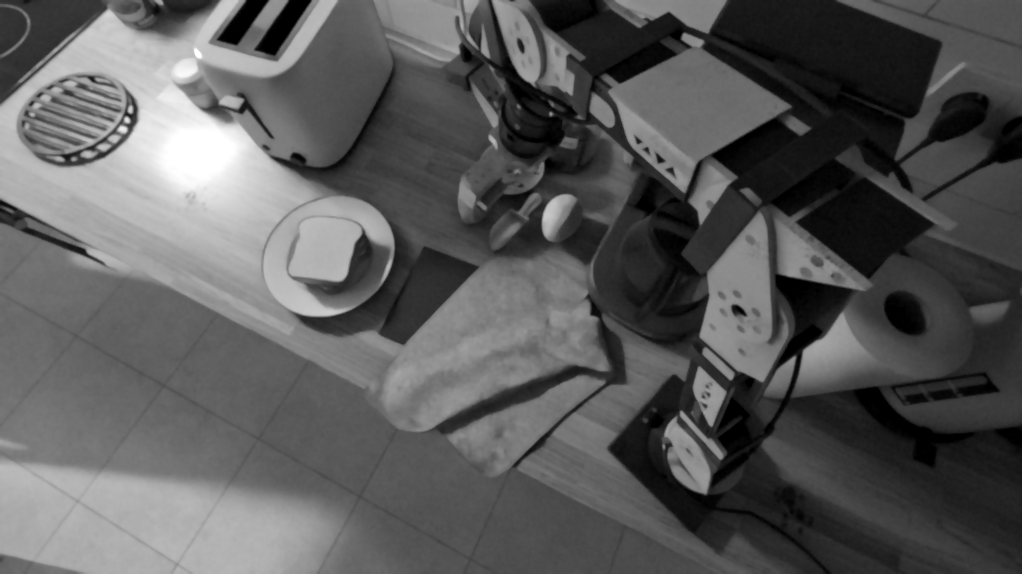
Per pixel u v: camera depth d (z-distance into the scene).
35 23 0.826
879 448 0.588
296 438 1.436
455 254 0.679
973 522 0.559
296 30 0.580
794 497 0.567
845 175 0.215
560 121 0.446
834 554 0.545
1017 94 0.479
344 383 1.499
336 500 1.375
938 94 0.514
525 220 0.684
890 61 0.379
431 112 0.772
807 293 0.236
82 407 1.462
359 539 1.339
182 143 0.744
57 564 1.308
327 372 1.511
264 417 1.458
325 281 0.611
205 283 0.658
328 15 0.592
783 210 0.209
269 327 0.636
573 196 0.662
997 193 0.595
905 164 0.618
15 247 1.658
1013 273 0.678
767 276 0.223
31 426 1.440
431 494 1.384
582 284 0.664
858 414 0.603
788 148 0.215
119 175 0.721
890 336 0.405
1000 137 0.510
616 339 0.636
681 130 0.237
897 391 0.559
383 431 1.447
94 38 0.823
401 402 0.595
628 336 0.637
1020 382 0.440
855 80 0.371
